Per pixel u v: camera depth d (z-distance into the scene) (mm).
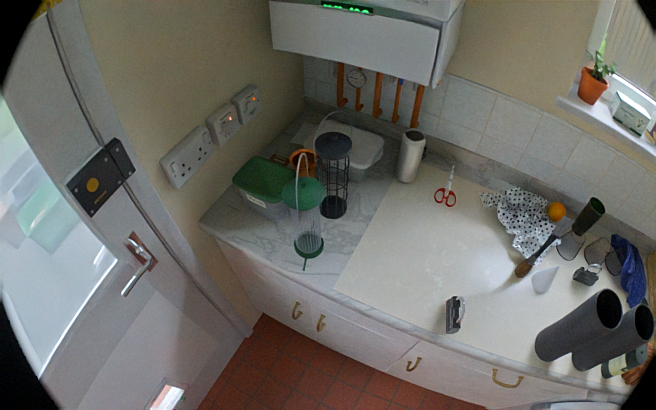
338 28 588
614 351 427
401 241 823
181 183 693
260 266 904
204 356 1125
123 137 507
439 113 944
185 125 677
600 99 727
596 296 441
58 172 393
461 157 1004
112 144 470
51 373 398
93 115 423
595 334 418
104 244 558
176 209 749
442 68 610
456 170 1002
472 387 916
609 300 454
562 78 656
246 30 724
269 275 924
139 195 600
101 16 353
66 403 432
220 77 720
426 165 1009
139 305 700
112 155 468
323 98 1126
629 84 644
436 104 927
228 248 942
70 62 333
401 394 1297
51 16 260
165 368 876
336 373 1374
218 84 725
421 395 1288
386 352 976
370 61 613
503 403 955
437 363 848
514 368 591
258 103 862
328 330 1084
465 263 778
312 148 917
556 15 550
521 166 913
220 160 855
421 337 669
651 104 604
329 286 740
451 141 995
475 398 1030
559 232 590
